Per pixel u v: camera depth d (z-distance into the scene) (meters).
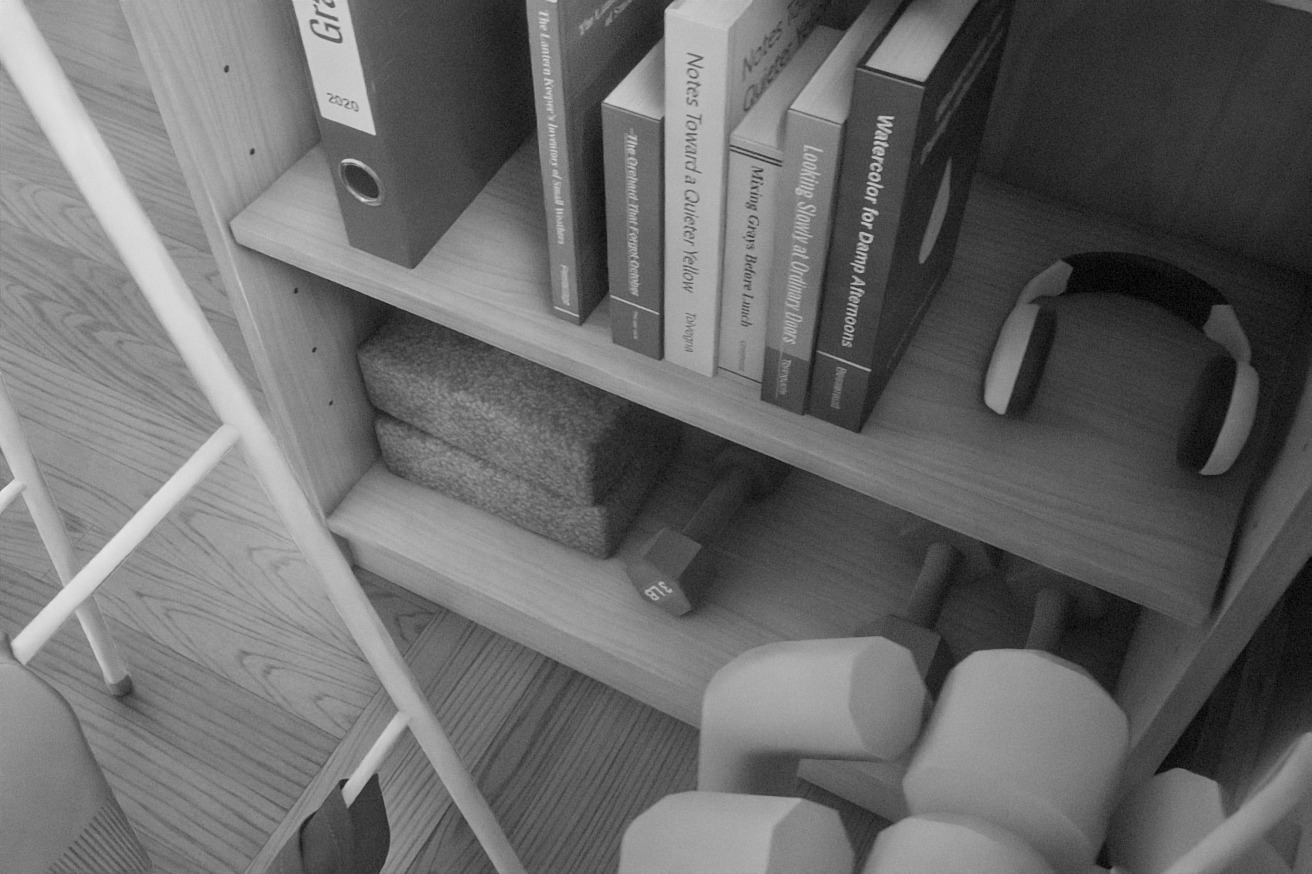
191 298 0.497
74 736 0.481
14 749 0.457
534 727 1.070
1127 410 0.731
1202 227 0.816
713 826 0.377
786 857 0.361
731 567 1.065
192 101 0.771
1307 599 0.814
